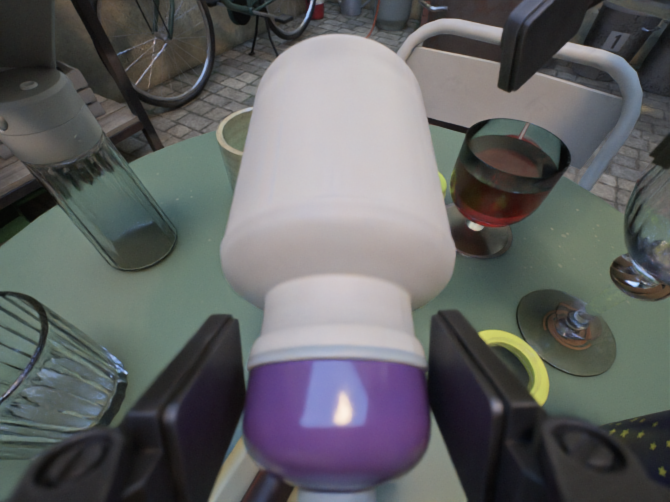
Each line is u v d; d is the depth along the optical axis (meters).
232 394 0.084
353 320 0.082
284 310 0.088
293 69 0.116
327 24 2.680
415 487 0.197
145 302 0.271
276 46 2.385
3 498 0.190
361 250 0.083
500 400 0.056
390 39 2.508
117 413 0.219
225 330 0.081
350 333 0.078
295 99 0.105
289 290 0.091
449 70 0.566
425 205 0.091
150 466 0.052
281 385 0.075
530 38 0.110
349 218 0.080
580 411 0.224
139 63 1.842
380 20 2.572
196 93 1.869
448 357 0.078
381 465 0.070
